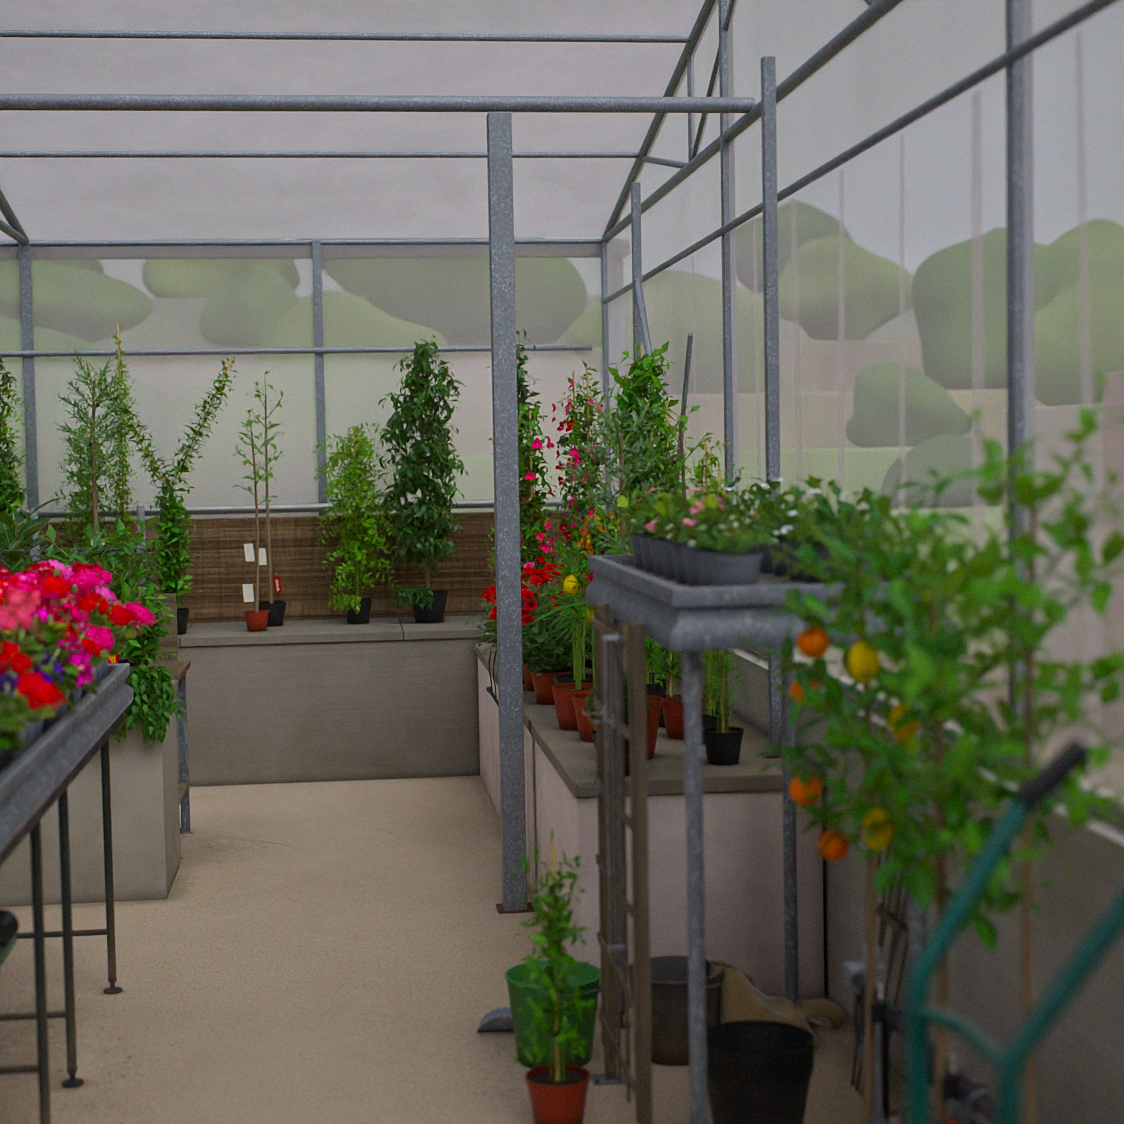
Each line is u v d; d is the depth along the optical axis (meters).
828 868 5.749
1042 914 3.971
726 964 5.361
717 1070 4.456
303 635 9.803
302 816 8.917
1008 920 4.178
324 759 9.866
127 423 9.855
